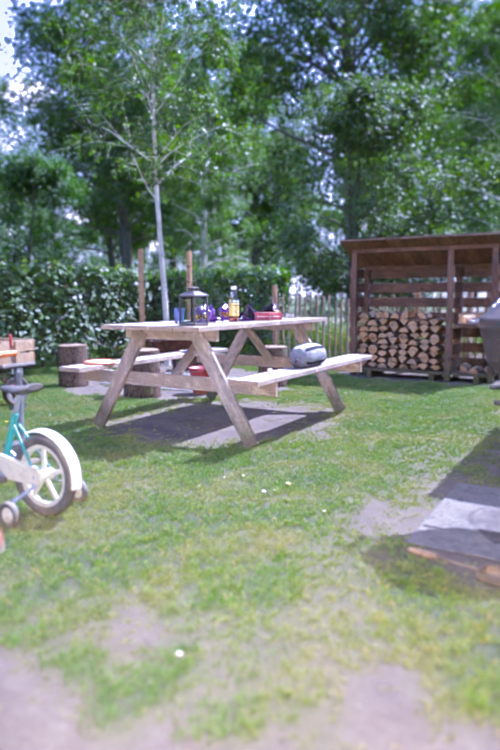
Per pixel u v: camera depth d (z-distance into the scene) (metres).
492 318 2.434
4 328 7.582
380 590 2.007
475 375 6.807
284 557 2.273
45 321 8.056
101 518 2.661
